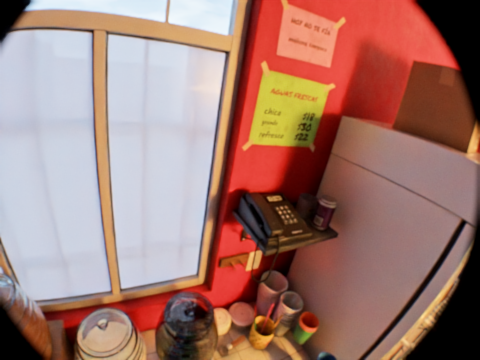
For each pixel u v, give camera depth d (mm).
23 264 689
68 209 685
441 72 575
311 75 747
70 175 647
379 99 944
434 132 623
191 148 771
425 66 617
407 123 693
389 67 889
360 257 764
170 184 797
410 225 610
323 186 914
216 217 918
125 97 622
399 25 815
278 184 903
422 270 570
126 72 596
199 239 964
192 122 733
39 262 712
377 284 701
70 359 711
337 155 848
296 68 713
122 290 906
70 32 501
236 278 1059
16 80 490
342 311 826
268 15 604
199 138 767
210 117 751
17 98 508
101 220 746
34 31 462
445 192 521
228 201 835
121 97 618
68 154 621
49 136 580
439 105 598
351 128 785
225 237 909
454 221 497
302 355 946
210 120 756
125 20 522
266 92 706
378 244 703
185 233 919
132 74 605
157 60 615
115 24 517
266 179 865
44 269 730
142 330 960
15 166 570
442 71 571
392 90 957
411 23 840
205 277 1050
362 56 803
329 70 769
